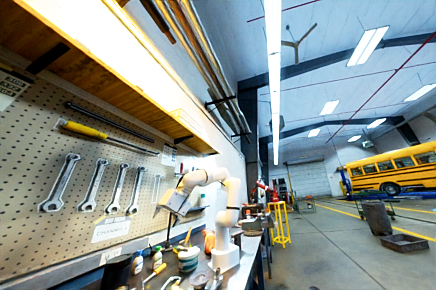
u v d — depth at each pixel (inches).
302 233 124.49
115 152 24.88
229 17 136.92
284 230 141.76
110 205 22.24
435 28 165.03
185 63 66.76
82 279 17.07
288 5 134.10
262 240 90.88
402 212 146.19
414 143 342.98
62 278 14.92
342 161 519.06
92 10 23.15
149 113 29.92
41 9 16.70
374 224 95.76
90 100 22.01
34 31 12.75
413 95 245.94
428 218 113.42
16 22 11.82
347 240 94.13
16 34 12.71
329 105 269.34
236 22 142.65
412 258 60.84
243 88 216.35
